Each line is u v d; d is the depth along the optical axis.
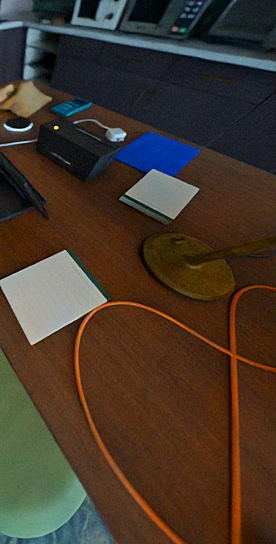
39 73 2.503
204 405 0.217
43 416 0.215
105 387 0.228
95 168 0.410
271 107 1.048
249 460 0.192
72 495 0.312
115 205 0.405
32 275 0.300
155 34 1.309
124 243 0.348
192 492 0.181
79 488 0.317
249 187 0.428
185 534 0.168
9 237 0.362
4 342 0.259
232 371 0.232
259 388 0.225
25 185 0.211
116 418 0.212
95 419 0.212
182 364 0.240
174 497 0.180
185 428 0.207
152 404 0.219
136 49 1.371
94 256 0.333
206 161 0.489
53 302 0.275
